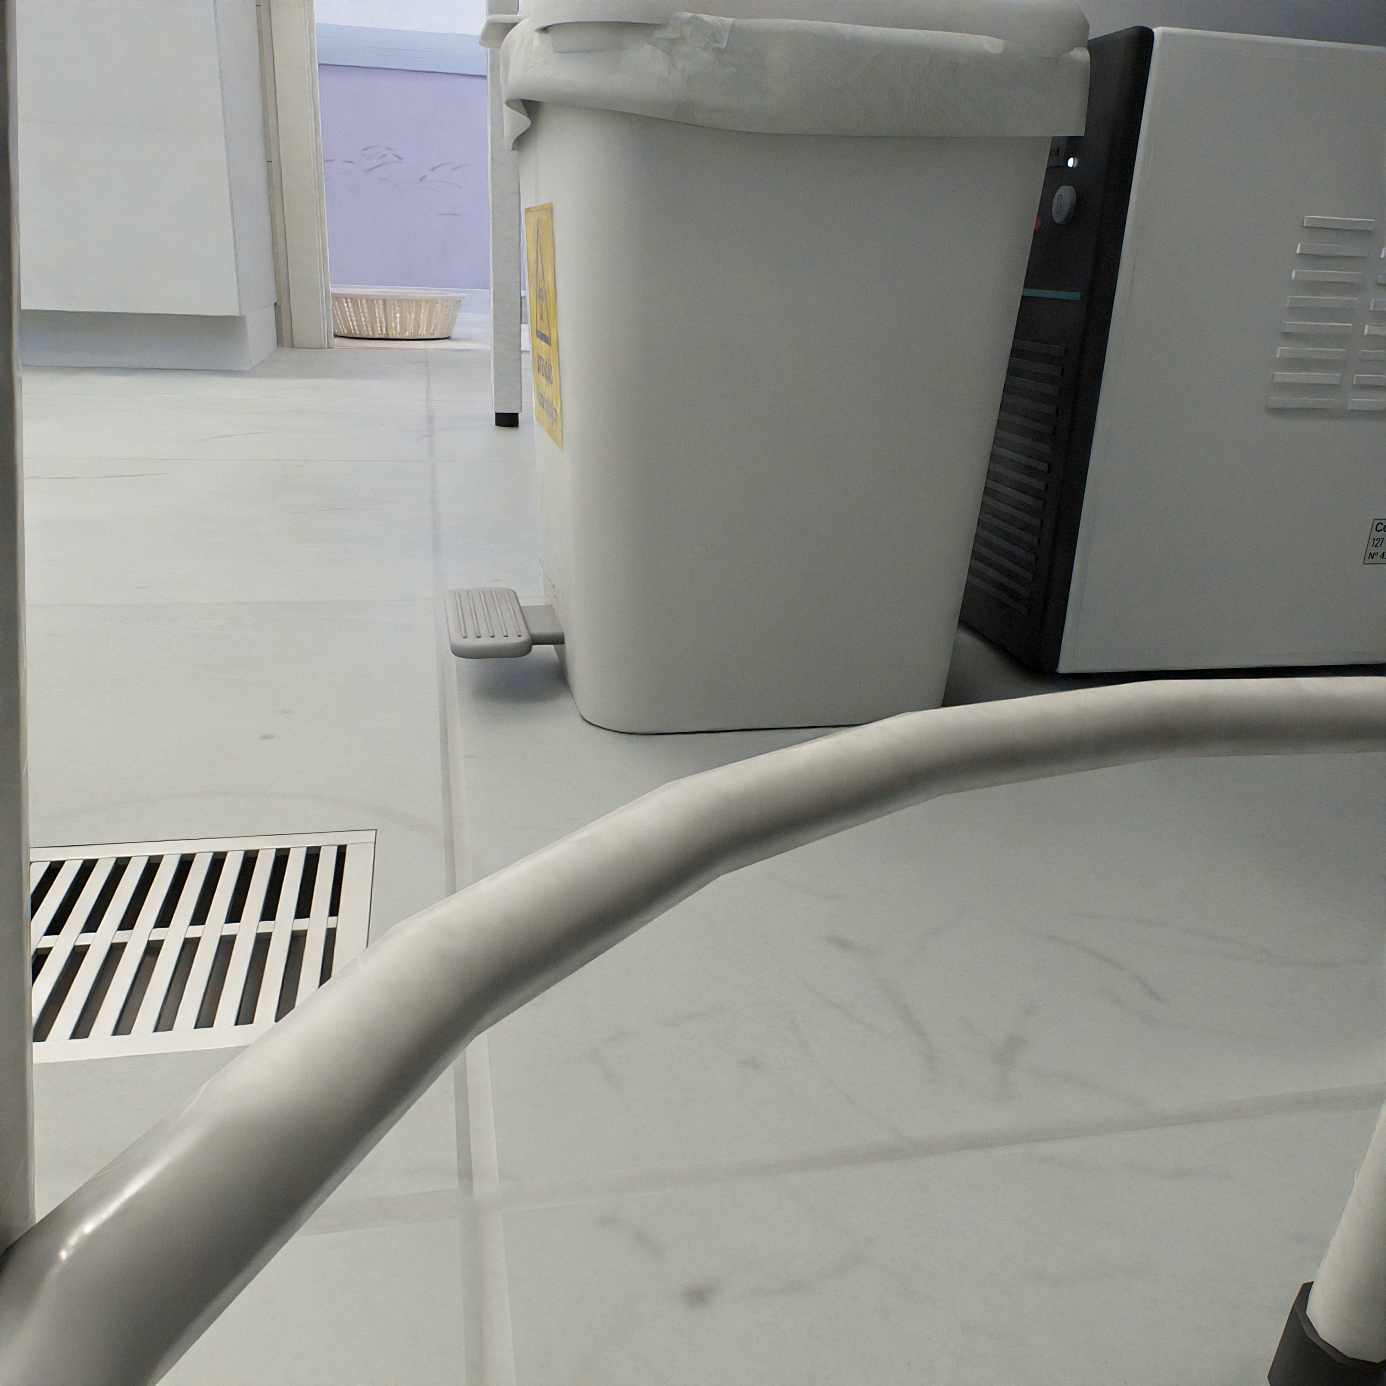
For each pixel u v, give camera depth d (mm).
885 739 149
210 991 490
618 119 524
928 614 650
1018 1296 302
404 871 493
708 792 132
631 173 532
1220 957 456
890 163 554
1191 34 625
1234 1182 343
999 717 159
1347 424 721
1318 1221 330
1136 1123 367
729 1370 279
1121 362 678
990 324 595
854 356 585
